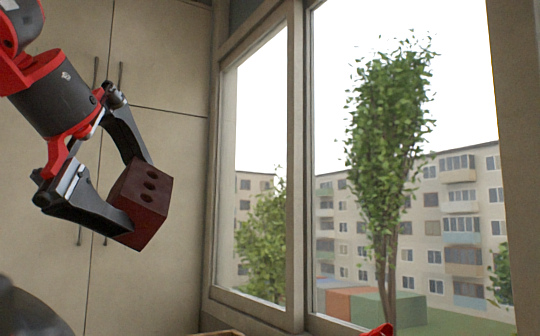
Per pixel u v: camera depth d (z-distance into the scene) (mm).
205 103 1591
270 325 1027
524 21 487
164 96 1508
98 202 322
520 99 481
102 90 394
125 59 1453
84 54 1382
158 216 372
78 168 313
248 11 1462
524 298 455
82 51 1380
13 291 138
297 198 996
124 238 376
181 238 1458
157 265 1400
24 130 1253
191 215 1491
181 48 1574
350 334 822
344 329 840
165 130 1489
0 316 128
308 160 1032
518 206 471
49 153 306
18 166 1230
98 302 1286
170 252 1430
